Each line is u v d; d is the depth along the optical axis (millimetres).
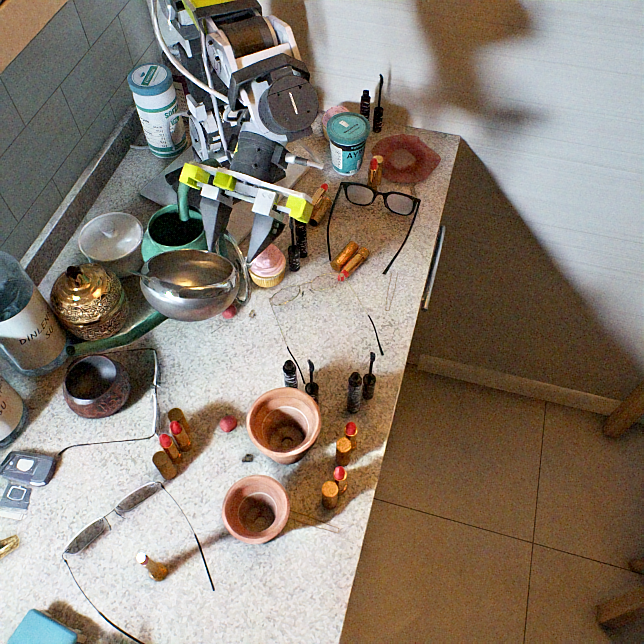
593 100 1036
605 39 949
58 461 818
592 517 1658
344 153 1059
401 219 1050
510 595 1553
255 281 969
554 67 1008
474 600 1547
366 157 1135
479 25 985
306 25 1070
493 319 1614
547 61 1003
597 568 1587
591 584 1566
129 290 972
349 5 1018
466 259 1451
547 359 1696
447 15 987
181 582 734
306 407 786
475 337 1705
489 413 1827
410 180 1101
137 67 1041
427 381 1887
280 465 812
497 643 1495
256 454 821
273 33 684
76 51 958
